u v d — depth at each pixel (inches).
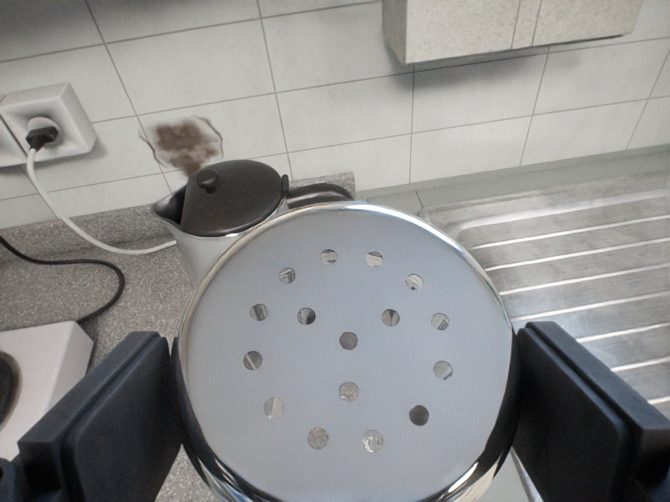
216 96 24.14
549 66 25.36
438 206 28.27
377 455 3.09
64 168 26.04
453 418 3.21
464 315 3.57
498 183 29.50
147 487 3.35
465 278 3.72
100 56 21.81
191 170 27.32
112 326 24.36
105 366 3.17
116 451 2.91
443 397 3.28
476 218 27.29
